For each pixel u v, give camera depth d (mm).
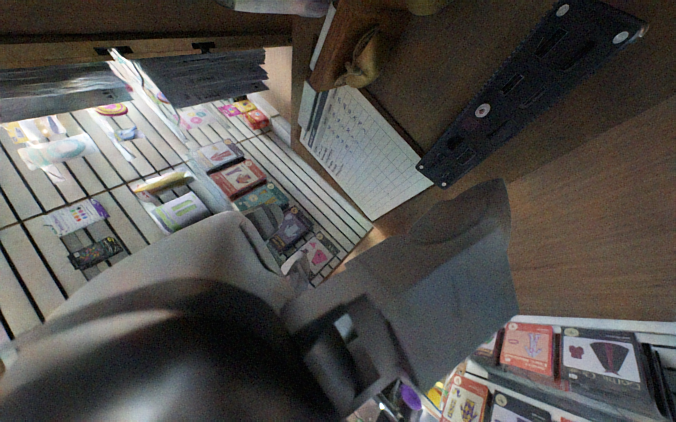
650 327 816
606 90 143
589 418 771
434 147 173
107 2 182
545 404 892
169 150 1487
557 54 101
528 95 116
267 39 300
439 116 229
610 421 724
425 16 186
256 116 1796
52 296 925
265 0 190
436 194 295
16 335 836
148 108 1625
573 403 828
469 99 201
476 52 177
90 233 1089
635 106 139
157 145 1479
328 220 1586
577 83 102
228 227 51
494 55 171
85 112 1443
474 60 181
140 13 200
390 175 330
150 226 1192
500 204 56
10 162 1147
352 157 369
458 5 168
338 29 150
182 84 278
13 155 1170
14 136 1085
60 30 175
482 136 144
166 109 1673
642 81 131
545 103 113
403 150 284
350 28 148
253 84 369
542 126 176
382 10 162
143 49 213
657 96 131
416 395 2466
